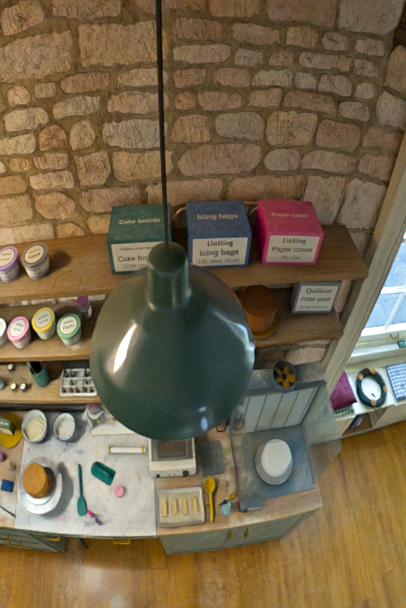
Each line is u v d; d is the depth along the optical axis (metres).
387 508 2.343
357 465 2.598
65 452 1.744
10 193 1.076
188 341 0.546
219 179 1.163
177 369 0.538
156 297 0.539
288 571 2.119
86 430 1.834
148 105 0.965
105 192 1.136
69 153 1.028
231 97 0.975
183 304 0.555
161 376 0.535
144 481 1.685
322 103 0.991
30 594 1.909
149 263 0.519
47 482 1.497
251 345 0.650
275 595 2.016
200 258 1.101
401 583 1.977
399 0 0.767
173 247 0.528
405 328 2.547
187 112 0.996
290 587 2.045
